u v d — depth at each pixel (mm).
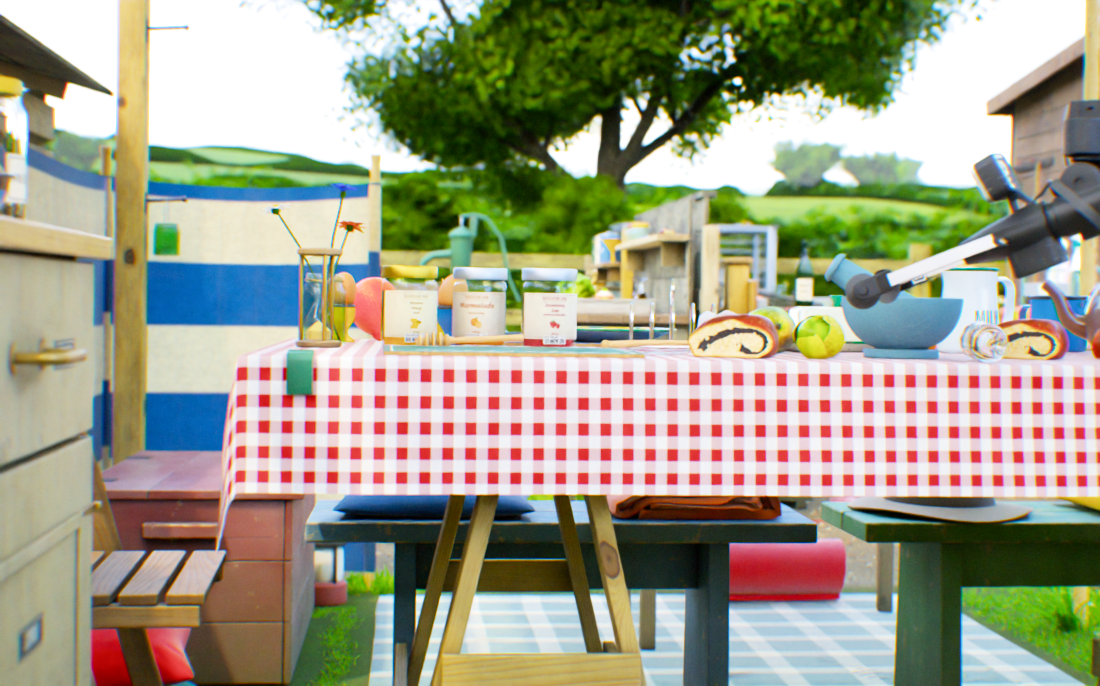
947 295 2235
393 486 1734
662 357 1874
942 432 1806
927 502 2739
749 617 4130
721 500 2652
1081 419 1827
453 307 2135
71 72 3851
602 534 1833
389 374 1745
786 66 24602
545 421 1758
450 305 2243
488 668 1808
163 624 1941
